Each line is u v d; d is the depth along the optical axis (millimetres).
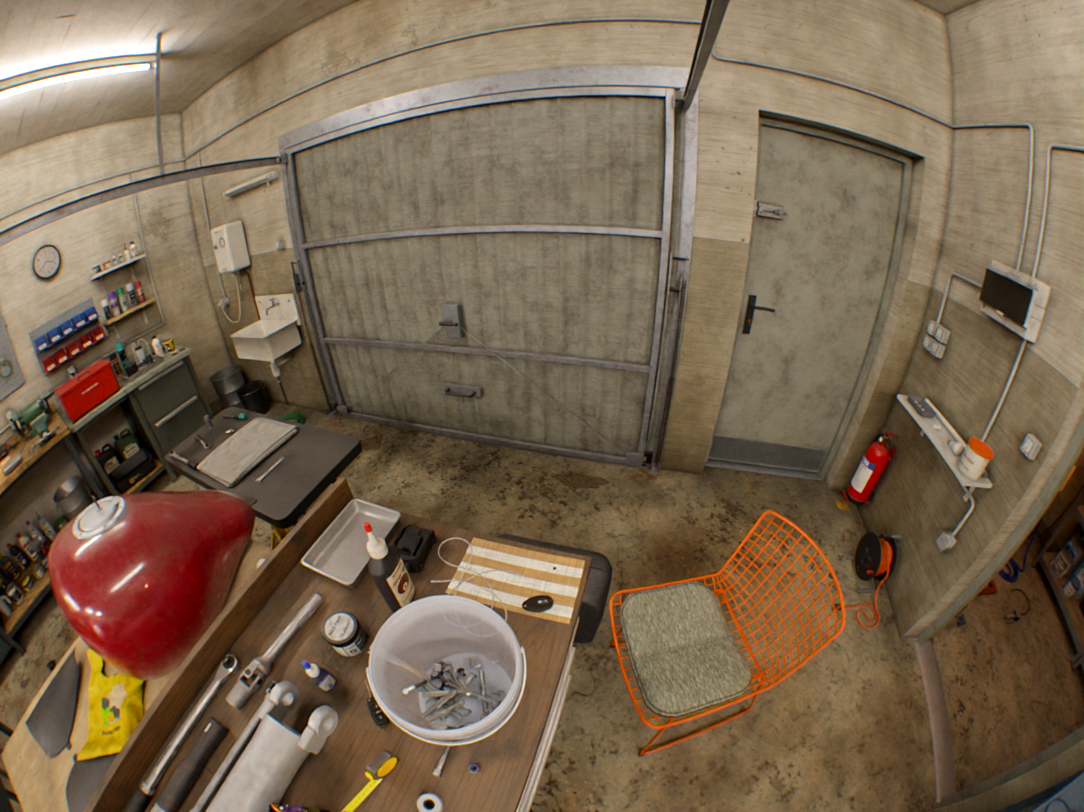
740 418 2166
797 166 1376
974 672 789
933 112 821
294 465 1282
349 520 883
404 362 2484
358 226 2048
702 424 2095
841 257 1518
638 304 1865
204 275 2638
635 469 2346
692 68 888
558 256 1849
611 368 2092
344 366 2672
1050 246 449
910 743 696
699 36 635
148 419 1931
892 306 1462
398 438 2680
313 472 1251
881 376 1596
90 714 320
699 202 1514
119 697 409
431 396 2552
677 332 1868
